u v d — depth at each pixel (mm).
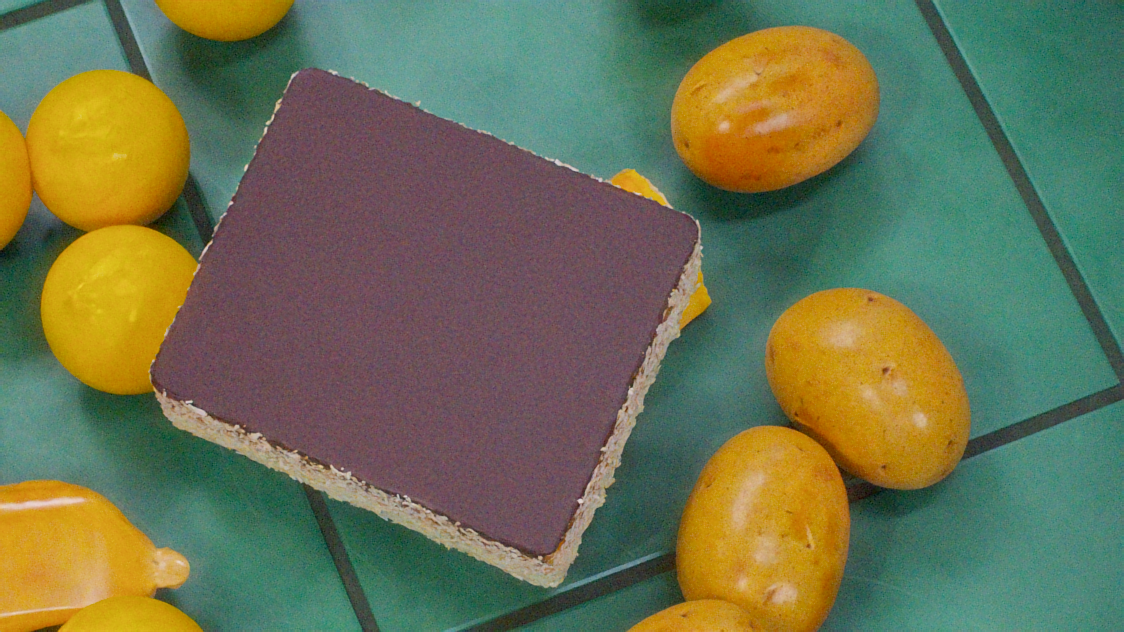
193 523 1154
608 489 1168
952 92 1250
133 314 1120
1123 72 1258
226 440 1124
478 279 1097
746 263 1212
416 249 1101
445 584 1148
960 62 1258
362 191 1107
